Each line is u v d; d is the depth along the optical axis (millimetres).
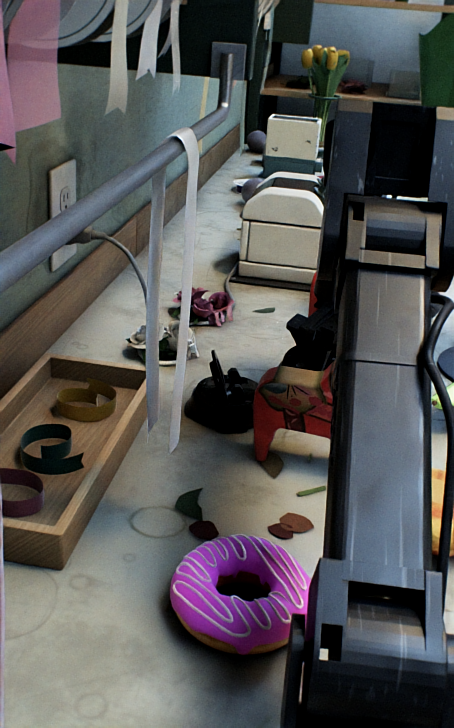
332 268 507
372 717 368
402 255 481
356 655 364
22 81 376
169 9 626
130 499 694
